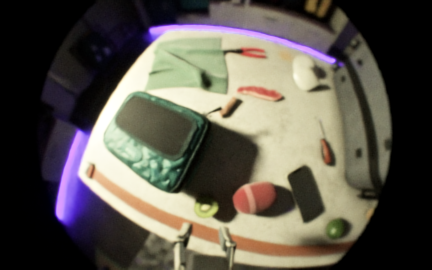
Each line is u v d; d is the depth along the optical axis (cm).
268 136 30.5
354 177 20.3
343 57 104.0
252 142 30.2
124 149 21.7
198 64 40.3
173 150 21.3
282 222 23.2
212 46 43.9
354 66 22.8
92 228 66.4
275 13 89.0
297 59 35.4
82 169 29.8
